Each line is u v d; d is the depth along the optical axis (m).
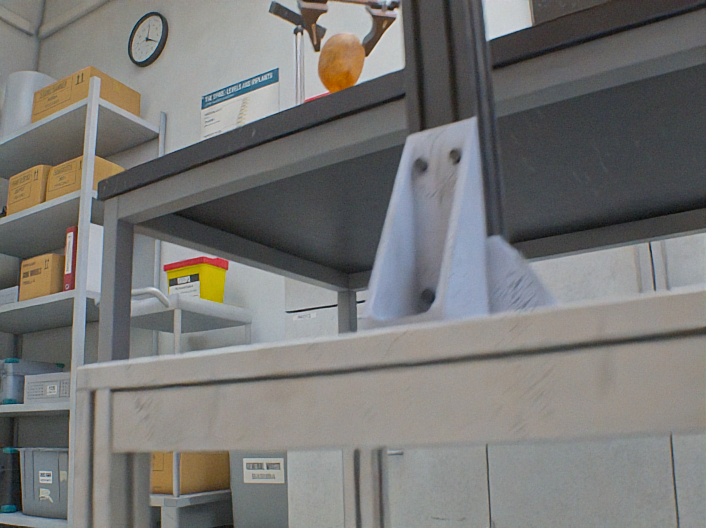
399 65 2.583
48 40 3.918
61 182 2.914
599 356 0.276
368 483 0.724
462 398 0.306
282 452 2.143
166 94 3.248
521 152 0.954
